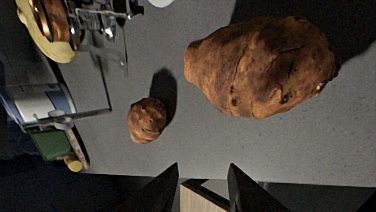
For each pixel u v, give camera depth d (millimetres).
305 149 108
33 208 3472
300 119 104
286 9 88
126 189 3695
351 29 75
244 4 101
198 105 160
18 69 802
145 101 176
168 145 227
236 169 72
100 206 4302
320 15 81
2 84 728
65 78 490
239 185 63
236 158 152
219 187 1388
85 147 719
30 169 3201
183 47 145
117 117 319
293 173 120
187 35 138
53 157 1040
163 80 182
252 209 52
